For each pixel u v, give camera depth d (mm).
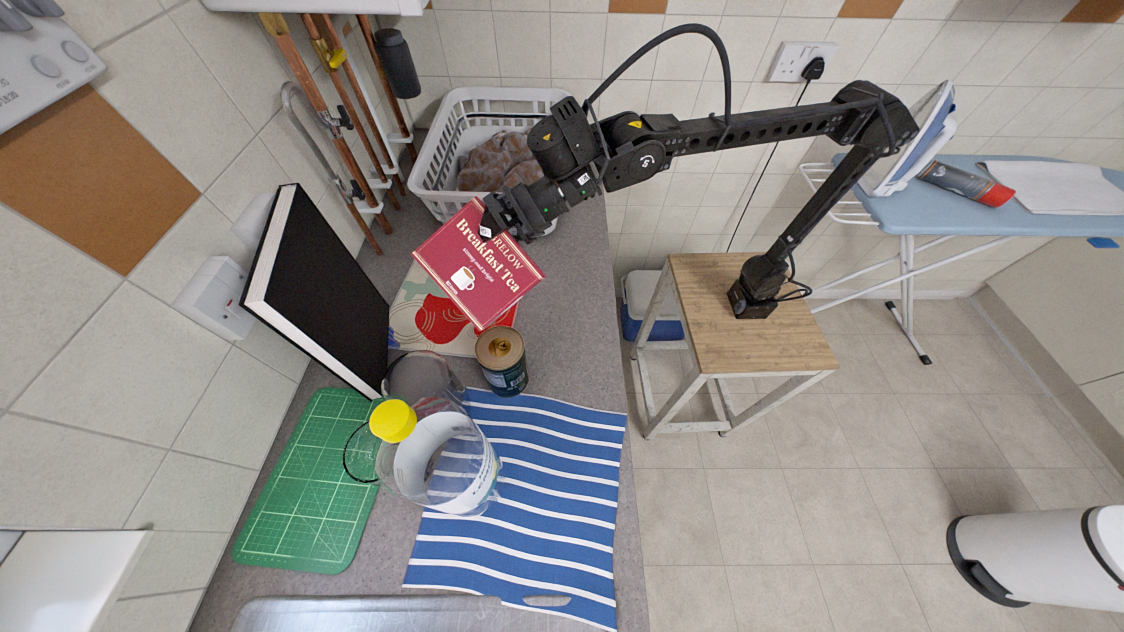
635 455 1446
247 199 533
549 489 548
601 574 489
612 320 729
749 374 911
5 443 301
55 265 331
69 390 341
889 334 1800
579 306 748
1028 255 1649
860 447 1479
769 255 817
